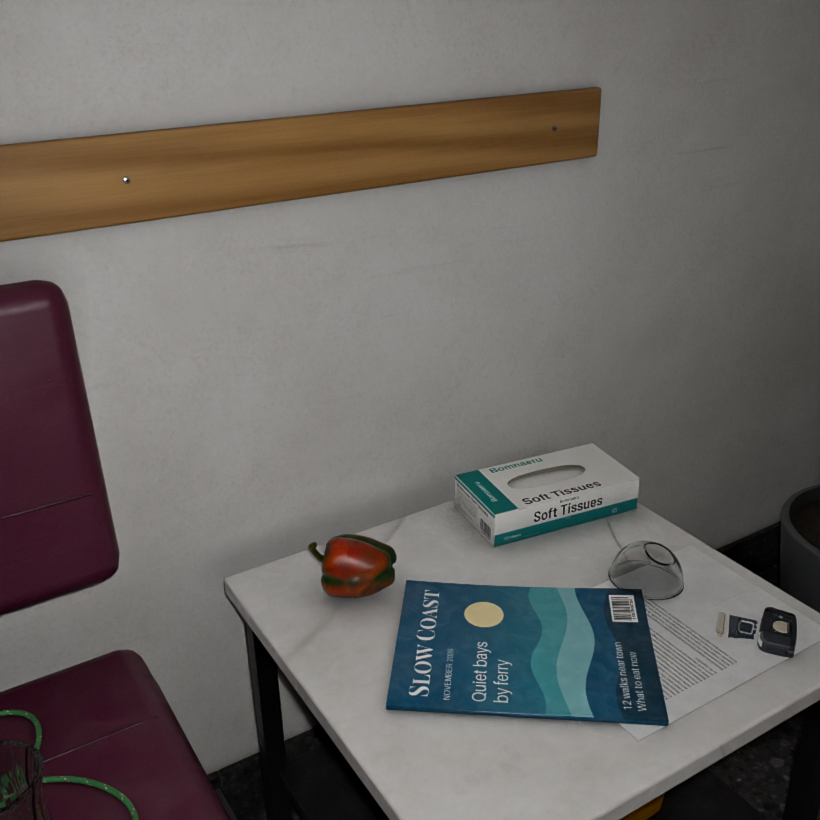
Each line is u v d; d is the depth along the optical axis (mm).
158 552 1132
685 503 1681
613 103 1255
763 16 1344
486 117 1140
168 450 1089
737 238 1492
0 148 868
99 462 957
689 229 1424
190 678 1229
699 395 1588
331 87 1033
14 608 943
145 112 937
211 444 1117
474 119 1132
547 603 1077
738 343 1593
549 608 1068
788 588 1526
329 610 1085
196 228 1010
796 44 1401
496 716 927
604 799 833
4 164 874
